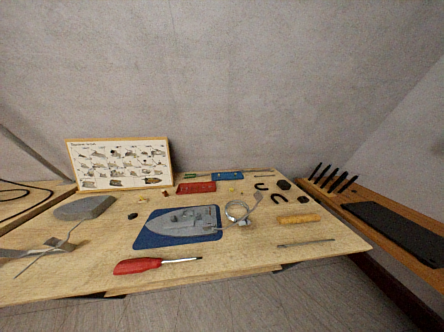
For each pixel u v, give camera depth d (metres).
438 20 0.395
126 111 0.464
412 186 0.560
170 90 0.436
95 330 0.560
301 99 0.512
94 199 0.426
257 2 0.327
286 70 0.437
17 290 0.229
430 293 0.536
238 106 0.500
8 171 0.573
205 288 0.696
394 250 0.392
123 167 0.517
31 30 0.314
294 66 0.432
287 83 0.465
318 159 0.775
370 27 0.387
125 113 0.468
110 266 0.265
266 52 0.398
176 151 0.609
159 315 0.602
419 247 0.381
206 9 0.325
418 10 0.374
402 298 0.611
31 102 0.412
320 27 0.374
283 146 0.670
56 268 0.262
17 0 0.283
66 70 0.370
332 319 0.590
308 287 0.699
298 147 0.687
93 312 0.611
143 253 0.290
